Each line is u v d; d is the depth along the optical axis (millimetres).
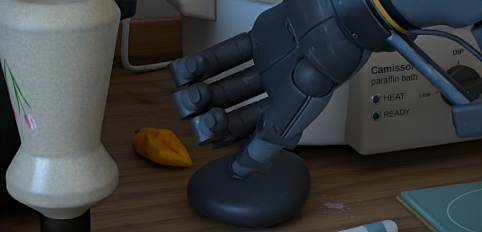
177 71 664
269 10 670
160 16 1045
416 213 747
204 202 724
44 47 594
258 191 721
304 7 618
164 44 1044
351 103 802
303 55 636
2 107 683
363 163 833
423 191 770
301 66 635
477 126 560
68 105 615
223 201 717
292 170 752
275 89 677
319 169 821
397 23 597
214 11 812
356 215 749
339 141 824
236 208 712
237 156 699
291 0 630
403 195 767
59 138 625
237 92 691
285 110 647
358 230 691
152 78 1011
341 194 780
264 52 680
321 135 819
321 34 612
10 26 594
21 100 618
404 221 742
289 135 659
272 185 728
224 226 730
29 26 590
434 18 580
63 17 591
